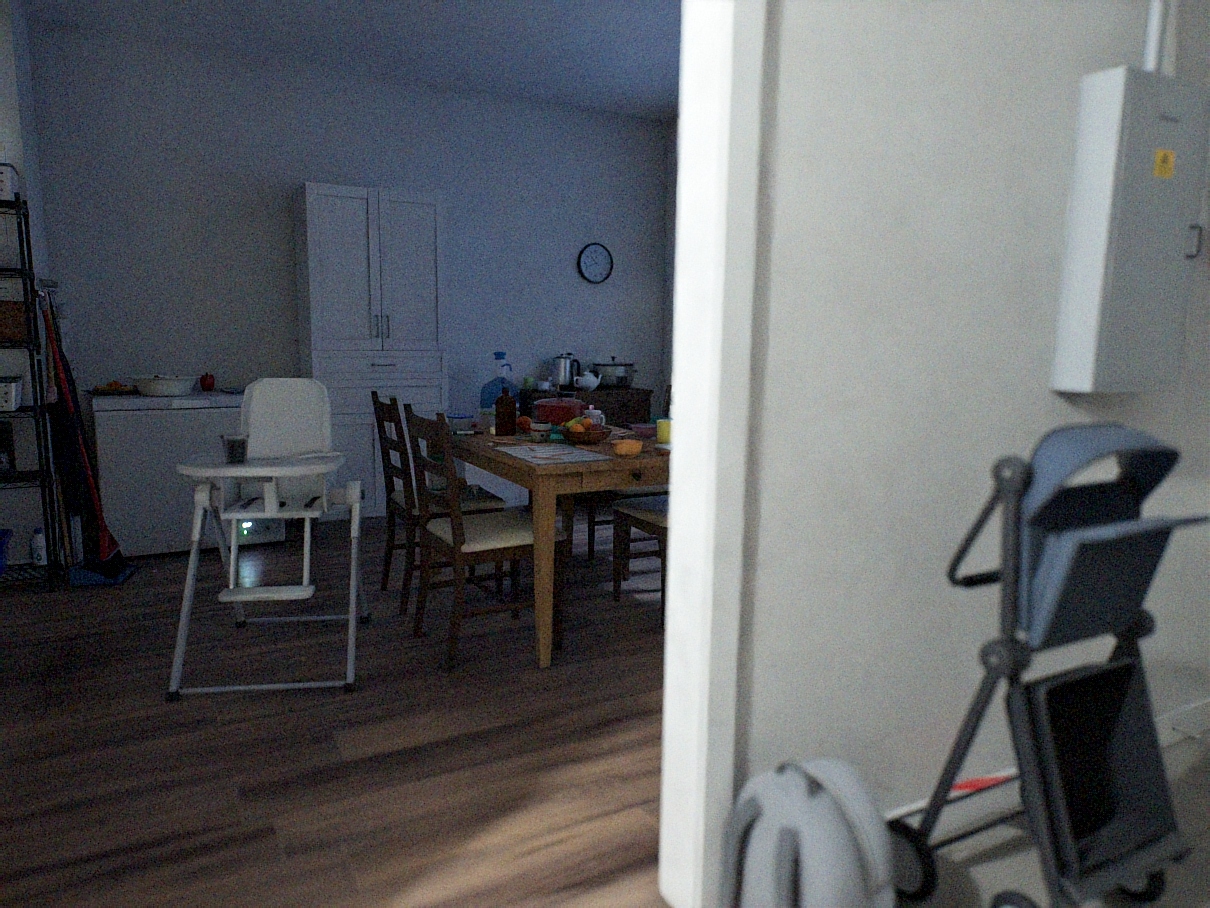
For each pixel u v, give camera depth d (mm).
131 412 4200
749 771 1730
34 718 2584
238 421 4444
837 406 1706
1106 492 1702
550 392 5528
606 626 3441
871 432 1763
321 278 4684
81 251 4502
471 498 3651
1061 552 1548
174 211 4683
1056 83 1887
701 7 1506
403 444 3442
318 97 4955
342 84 5008
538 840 1999
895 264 1728
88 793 2177
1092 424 1658
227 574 3202
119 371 4663
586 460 2980
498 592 3718
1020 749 1605
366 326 4838
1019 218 1891
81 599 3692
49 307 4099
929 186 1743
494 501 3649
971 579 1775
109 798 2155
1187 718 2551
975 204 1817
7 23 3661
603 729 2556
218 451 4418
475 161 5457
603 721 2608
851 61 1599
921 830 1793
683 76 1575
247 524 4534
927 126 1717
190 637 3261
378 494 5000
